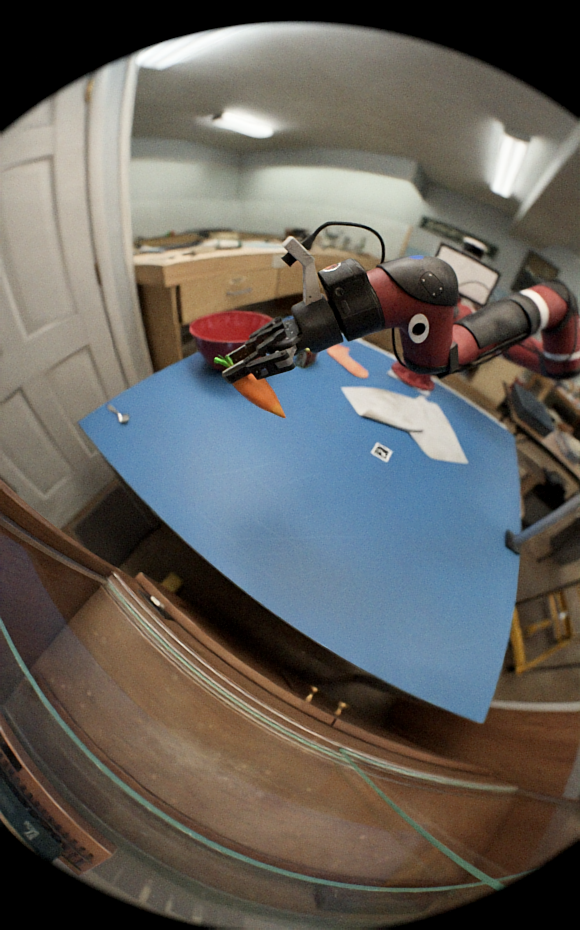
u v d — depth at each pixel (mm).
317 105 508
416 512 573
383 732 436
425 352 317
